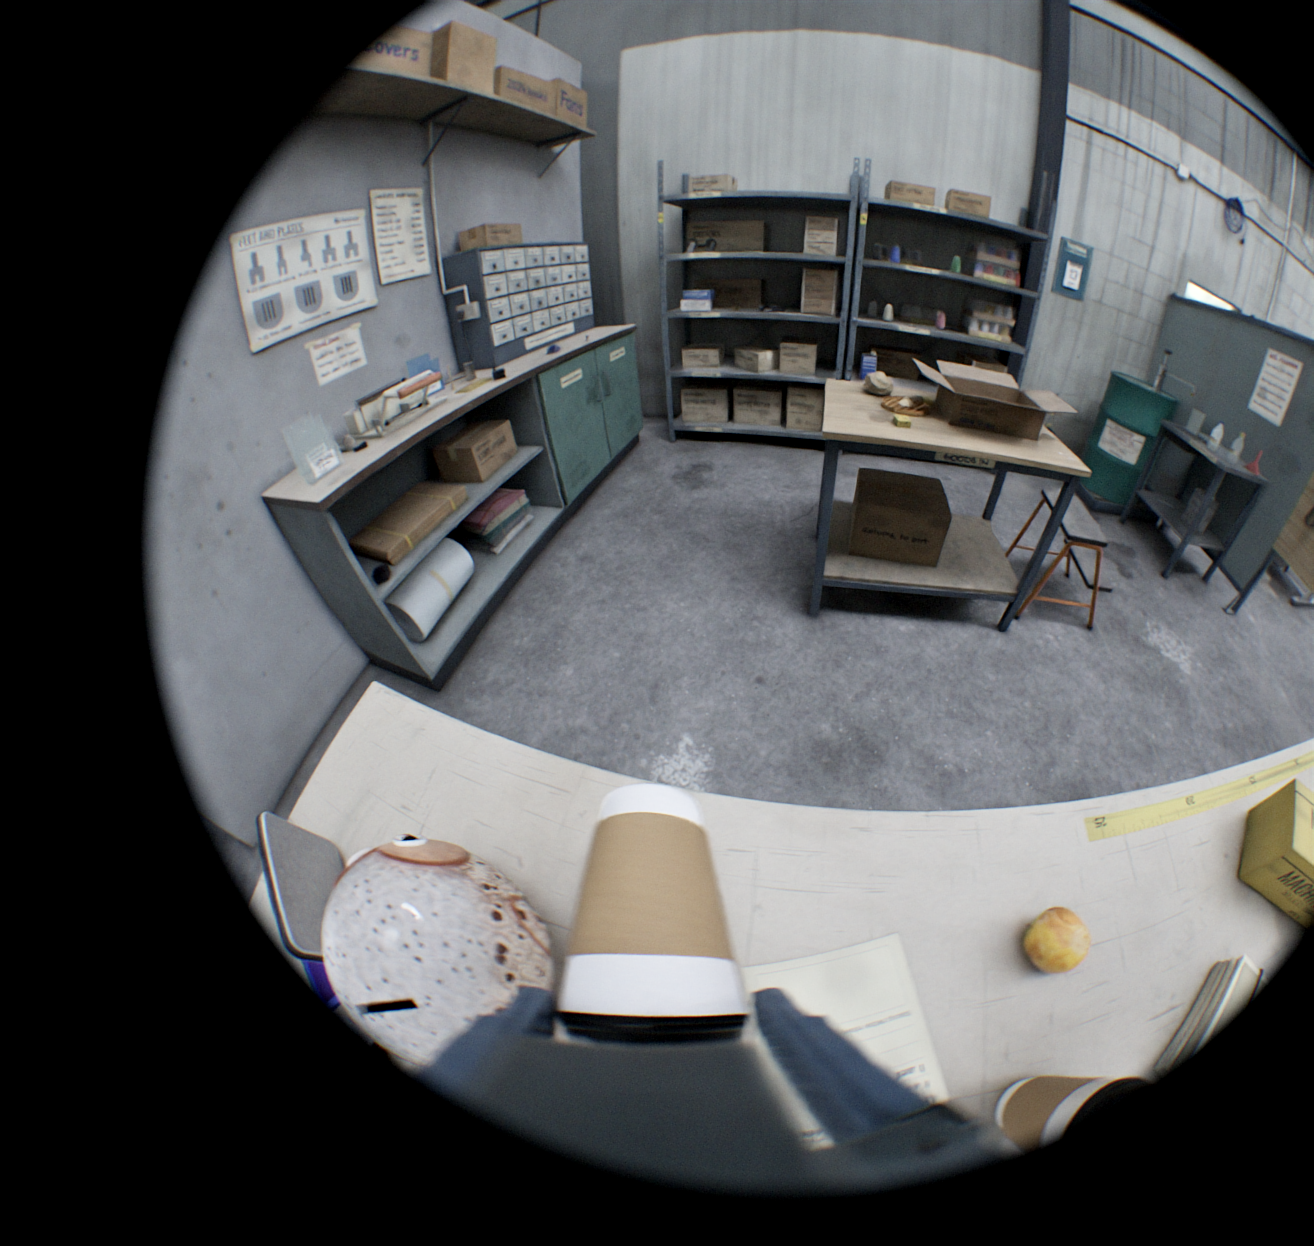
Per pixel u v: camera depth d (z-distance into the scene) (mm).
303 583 890
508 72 861
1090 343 2521
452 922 104
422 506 1230
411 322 1231
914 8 1238
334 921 69
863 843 252
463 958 93
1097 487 2587
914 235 2313
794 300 2699
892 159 2004
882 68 1589
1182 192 1569
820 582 1531
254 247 394
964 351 2763
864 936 198
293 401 761
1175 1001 103
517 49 982
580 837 238
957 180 2021
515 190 1552
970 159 1909
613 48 1502
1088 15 910
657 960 84
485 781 255
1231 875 165
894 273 2498
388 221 899
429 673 1114
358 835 180
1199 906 157
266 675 691
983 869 229
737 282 2456
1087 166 1721
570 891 204
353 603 929
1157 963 135
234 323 435
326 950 57
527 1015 54
